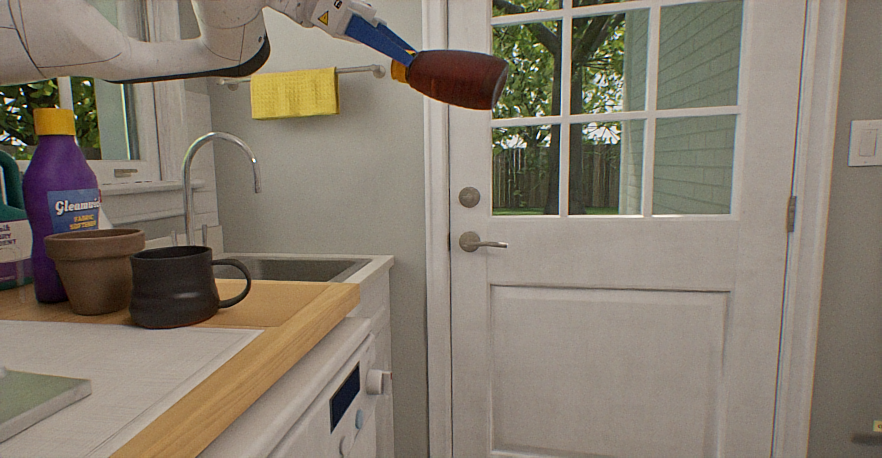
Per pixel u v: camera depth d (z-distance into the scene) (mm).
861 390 1373
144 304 566
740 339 1439
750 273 1410
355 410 645
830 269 1355
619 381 1549
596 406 1578
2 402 371
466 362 1671
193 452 367
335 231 1735
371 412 721
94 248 607
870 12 1259
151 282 563
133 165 1492
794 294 1376
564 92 1483
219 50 760
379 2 1588
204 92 1781
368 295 1453
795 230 1357
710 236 1425
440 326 1665
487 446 1692
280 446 447
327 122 1690
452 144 1587
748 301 1420
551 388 1609
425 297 1678
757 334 1425
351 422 629
